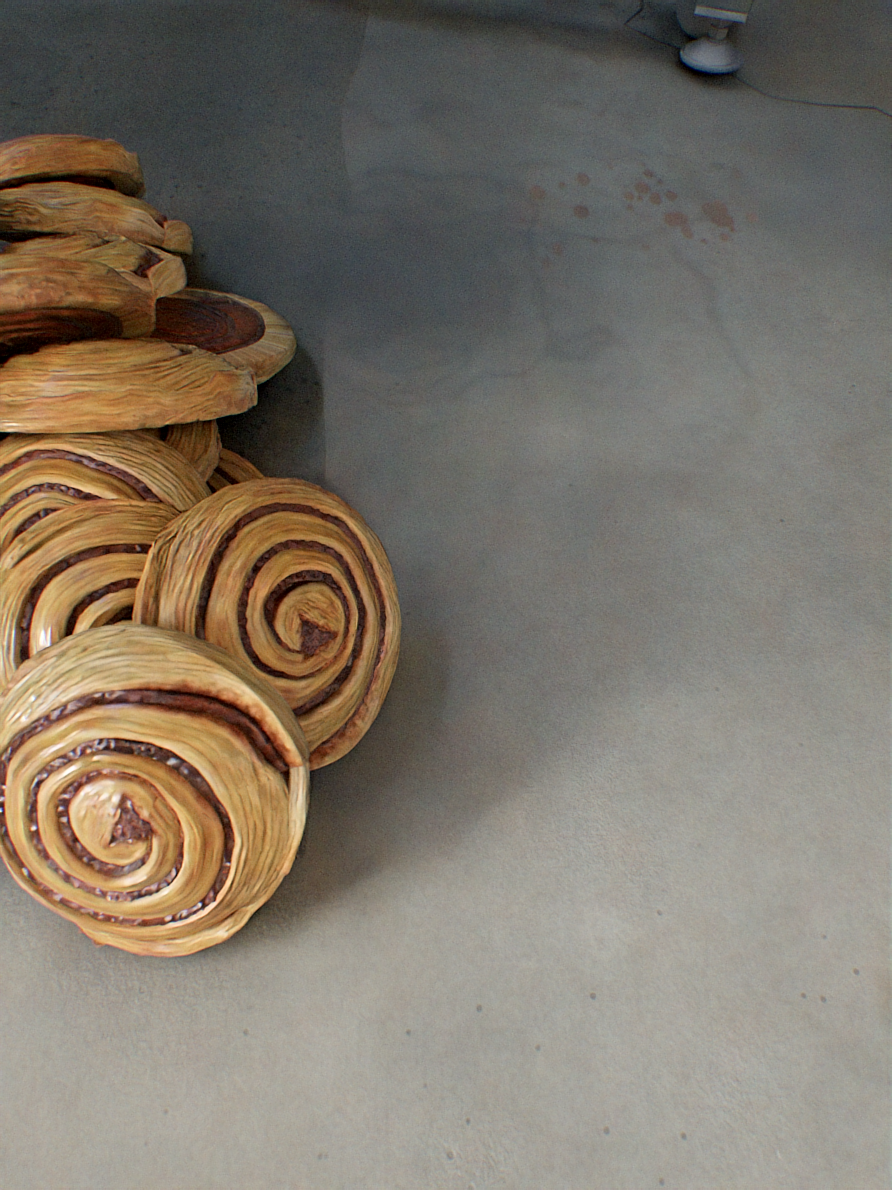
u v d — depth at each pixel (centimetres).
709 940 31.5
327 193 58.9
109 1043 29.1
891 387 49.1
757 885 32.7
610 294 53.4
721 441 46.3
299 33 72.7
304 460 44.6
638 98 67.9
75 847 27.8
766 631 39.3
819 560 41.8
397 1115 28.1
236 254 54.6
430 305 52.3
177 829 27.4
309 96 66.6
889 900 32.5
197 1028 29.4
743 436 46.5
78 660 27.5
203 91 66.6
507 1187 27.0
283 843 28.4
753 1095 28.7
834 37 75.2
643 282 54.2
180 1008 29.7
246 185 59.2
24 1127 27.6
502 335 50.9
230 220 56.8
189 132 63.0
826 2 79.4
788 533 42.7
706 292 53.8
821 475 45.0
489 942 31.2
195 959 30.6
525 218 57.9
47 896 29.1
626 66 71.0
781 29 75.9
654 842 33.5
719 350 50.6
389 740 35.7
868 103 68.5
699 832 33.8
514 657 38.2
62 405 30.7
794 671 38.1
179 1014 29.6
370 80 68.5
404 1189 26.9
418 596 39.9
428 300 52.6
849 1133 28.1
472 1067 28.9
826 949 31.4
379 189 59.5
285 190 59.0
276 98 66.3
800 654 38.7
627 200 59.5
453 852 33.1
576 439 46.1
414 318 51.5
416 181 60.2
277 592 31.0
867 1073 29.1
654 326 51.7
